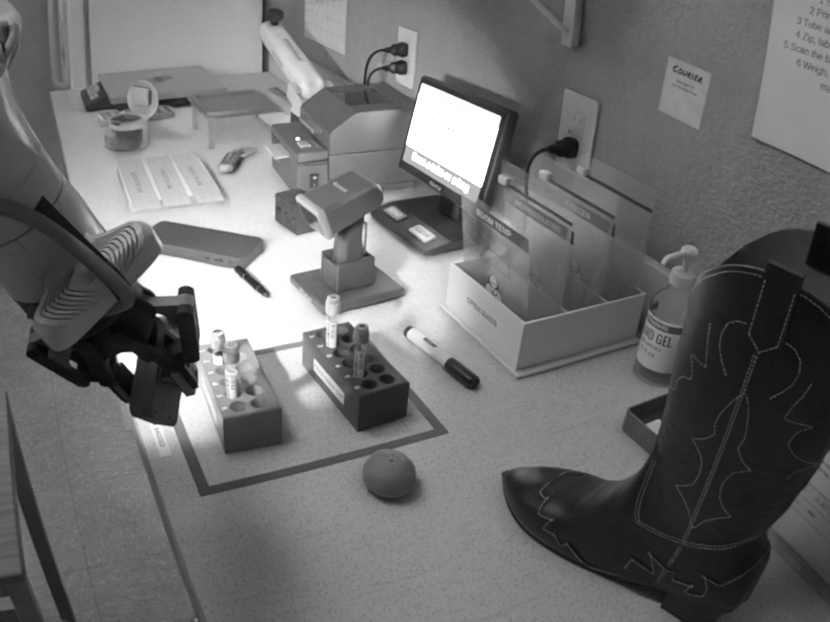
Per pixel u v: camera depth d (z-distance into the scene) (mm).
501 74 1262
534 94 1189
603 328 946
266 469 742
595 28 1030
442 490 724
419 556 645
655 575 570
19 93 2944
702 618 546
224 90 1946
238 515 681
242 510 687
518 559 642
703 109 874
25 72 2918
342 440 789
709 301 467
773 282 415
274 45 1709
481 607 591
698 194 906
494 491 724
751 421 454
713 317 465
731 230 863
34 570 1598
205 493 704
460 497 716
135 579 1617
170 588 1604
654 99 950
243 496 705
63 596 1297
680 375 509
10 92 368
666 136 942
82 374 538
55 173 416
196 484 715
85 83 2166
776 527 646
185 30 2226
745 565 506
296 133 1428
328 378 844
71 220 422
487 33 1279
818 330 401
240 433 752
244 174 1496
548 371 919
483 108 1150
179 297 504
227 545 646
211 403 791
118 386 551
